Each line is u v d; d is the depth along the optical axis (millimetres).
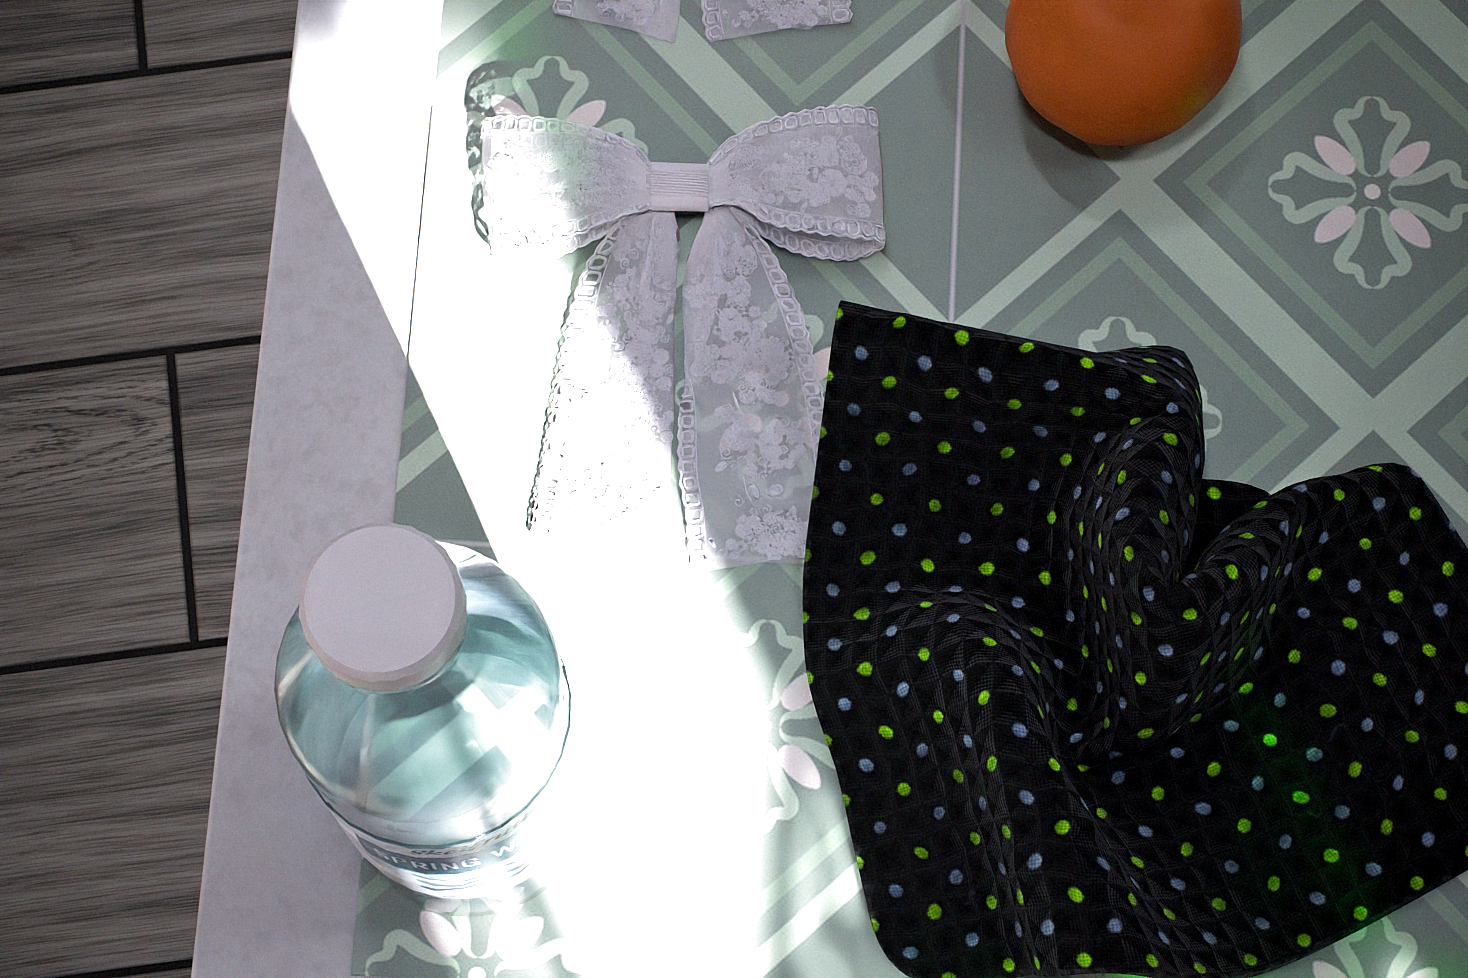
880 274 846
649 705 810
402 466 831
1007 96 861
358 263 849
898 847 795
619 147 843
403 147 859
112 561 1782
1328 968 788
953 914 790
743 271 846
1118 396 796
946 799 794
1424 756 799
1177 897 785
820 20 868
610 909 795
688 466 830
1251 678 804
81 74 1873
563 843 766
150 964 1715
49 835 1735
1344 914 789
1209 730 803
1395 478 812
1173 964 766
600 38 868
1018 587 815
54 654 1766
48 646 1767
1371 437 830
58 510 1791
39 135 1861
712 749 807
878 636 805
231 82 1871
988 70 863
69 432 1805
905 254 847
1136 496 776
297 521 827
